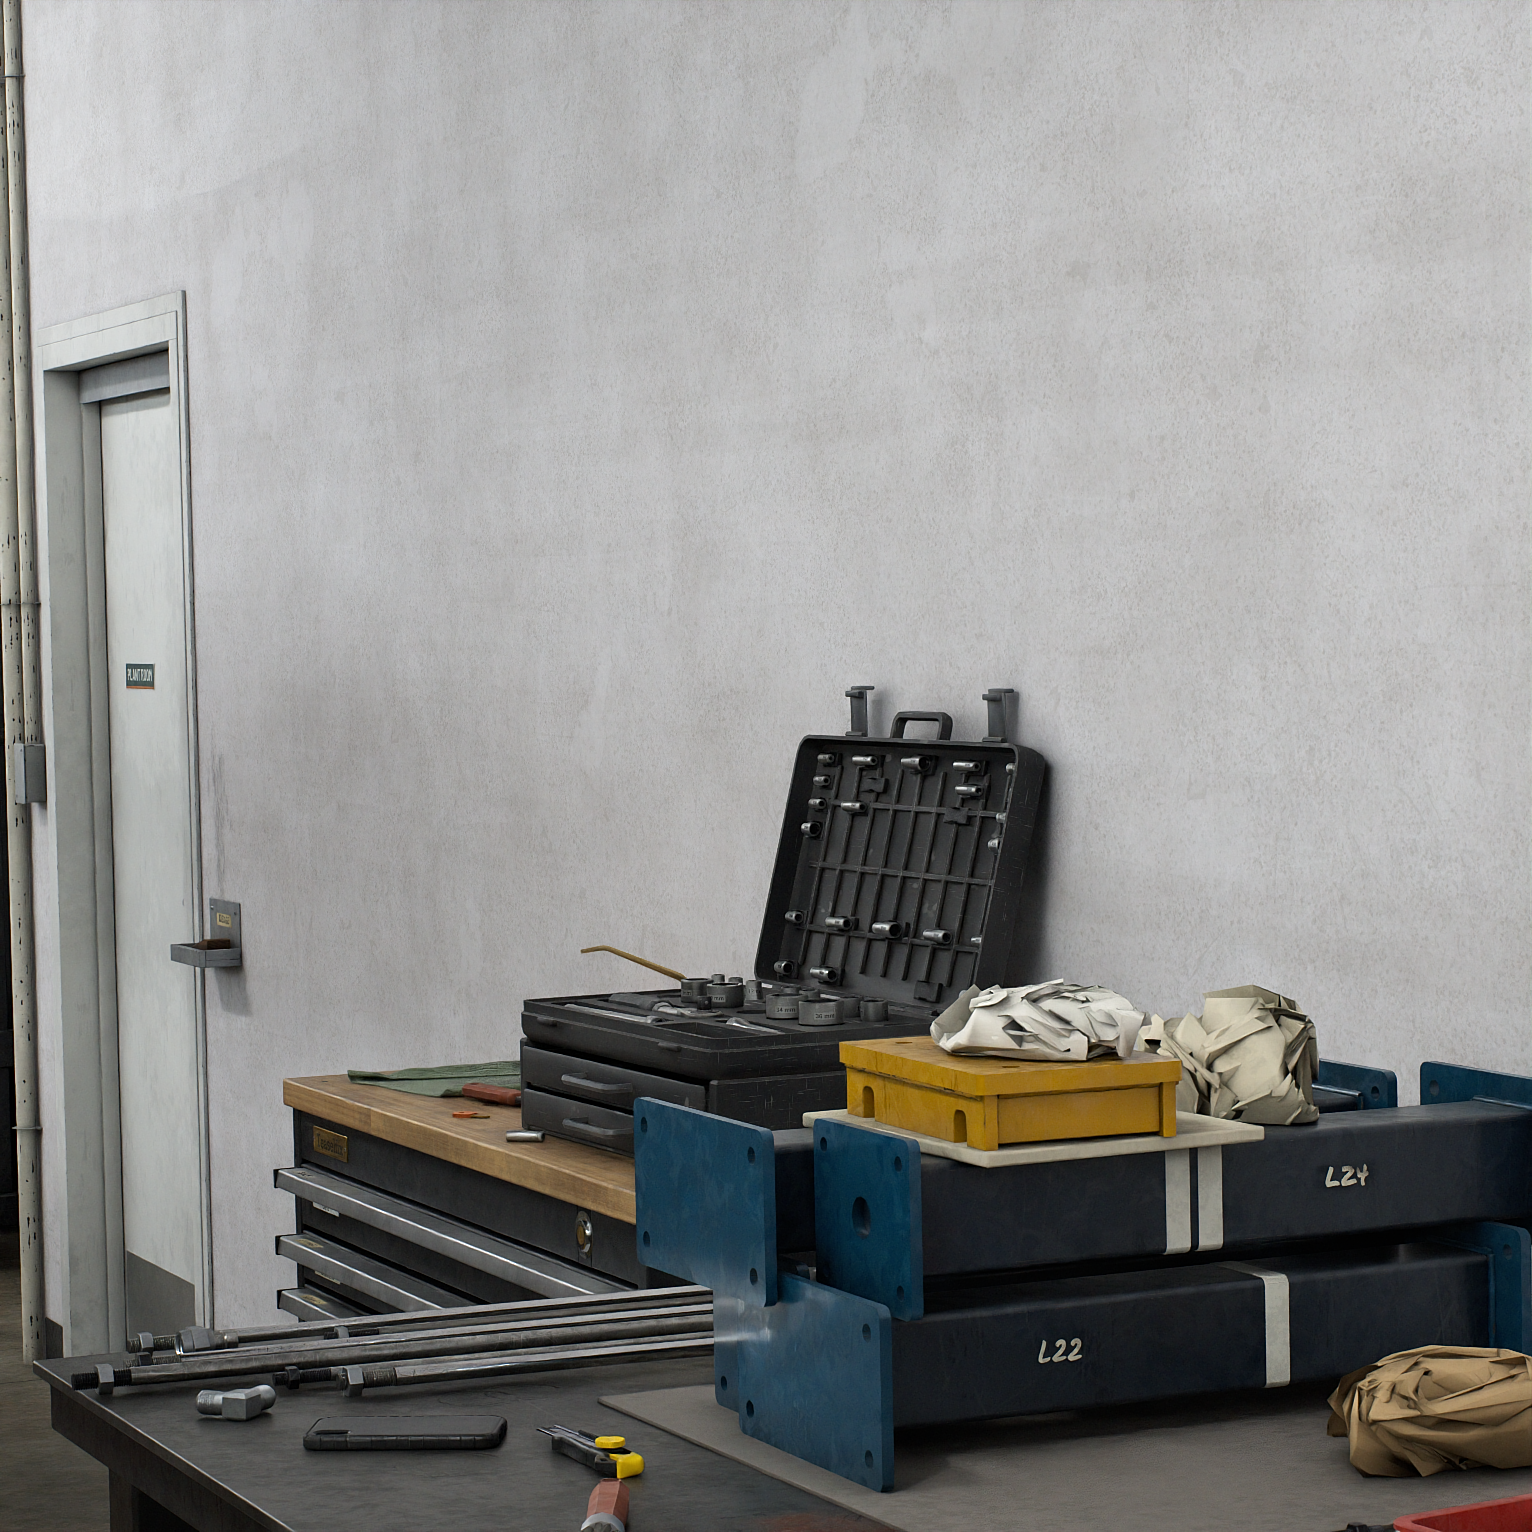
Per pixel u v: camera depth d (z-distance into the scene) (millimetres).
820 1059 4183
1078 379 4227
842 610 4769
